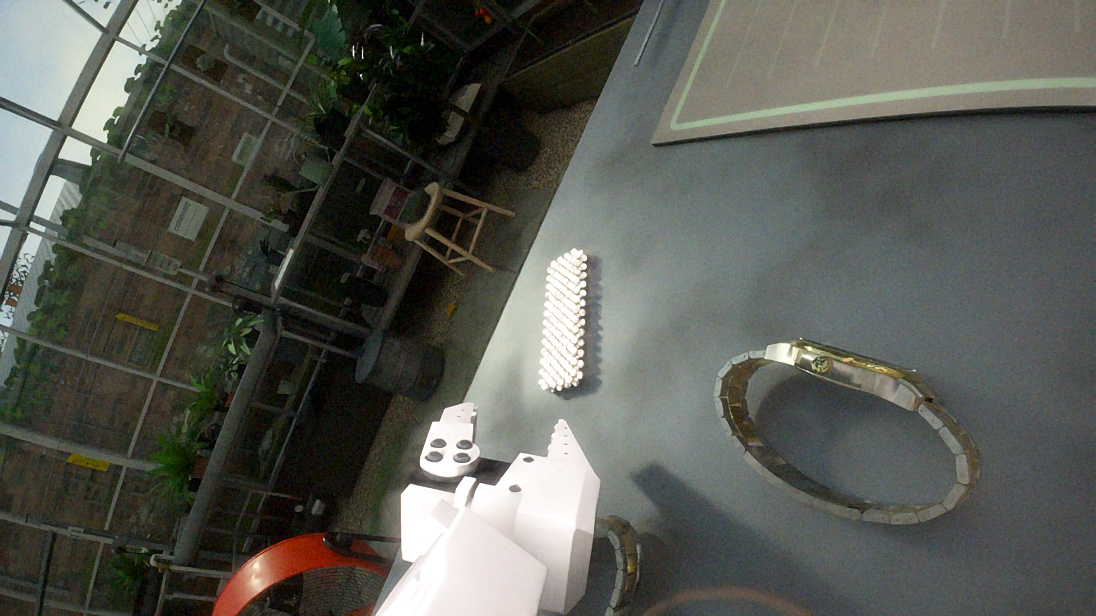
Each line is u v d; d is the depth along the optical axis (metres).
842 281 0.177
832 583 0.142
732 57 0.269
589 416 0.260
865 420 0.154
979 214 0.145
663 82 0.323
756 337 0.199
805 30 0.231
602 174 0.340
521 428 0.304
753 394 0.190
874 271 0.169
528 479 0.160
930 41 0.174
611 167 0.335
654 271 0.262
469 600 0.099
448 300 2.649
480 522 0.122
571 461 0.188
